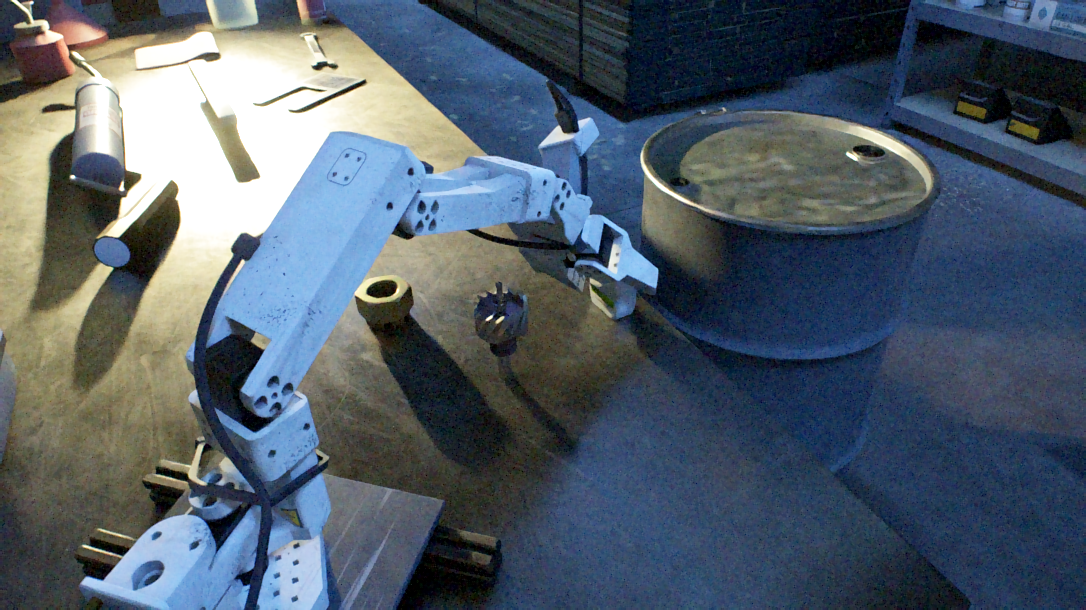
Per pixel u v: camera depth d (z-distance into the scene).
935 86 3.611
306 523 0.368
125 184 0.875
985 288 2.113
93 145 0.838
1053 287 2.106
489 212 0.415
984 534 1.406
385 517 0.414
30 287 0.684
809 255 1.010
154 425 0.521
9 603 0.402
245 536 0.340
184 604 0.303
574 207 0.496
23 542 0.437
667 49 3.118
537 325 0.608
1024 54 4.030
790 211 1.059
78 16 1.449
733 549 0.419
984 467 1.548
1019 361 1.834
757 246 1.024
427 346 0.589
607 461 0.479
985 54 3.212
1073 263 2.210
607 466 0.475
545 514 0.445
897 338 1.930
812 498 0.448
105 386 0.559
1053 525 1.416
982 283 2.135
